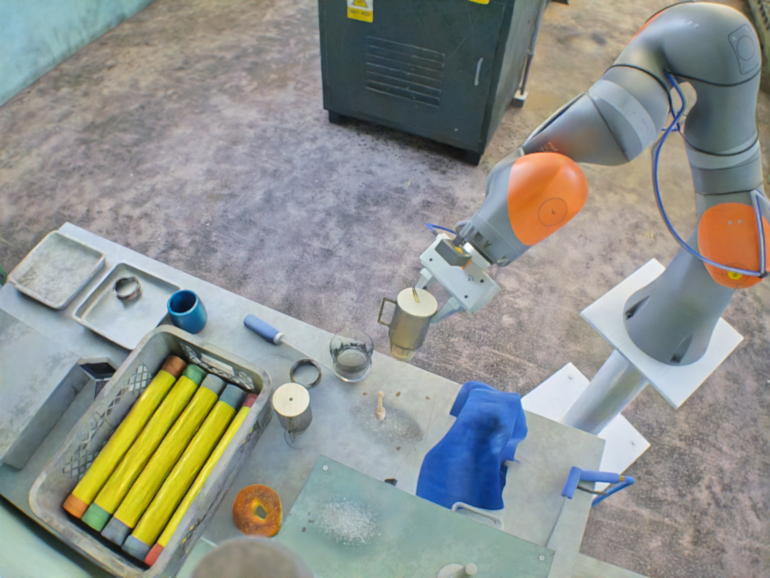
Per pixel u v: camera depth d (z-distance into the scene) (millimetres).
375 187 2677
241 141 2891
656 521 1687
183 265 2338
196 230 2470
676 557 1606
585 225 2560
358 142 2900
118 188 2646
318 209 2571
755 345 2144
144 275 1255
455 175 2752
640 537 1655
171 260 2354
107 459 931
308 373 1123
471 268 847
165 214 2533
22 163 2781
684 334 1134
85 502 885
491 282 826
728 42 679
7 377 984
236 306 1223
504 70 2384
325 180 2701
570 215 802
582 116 781
